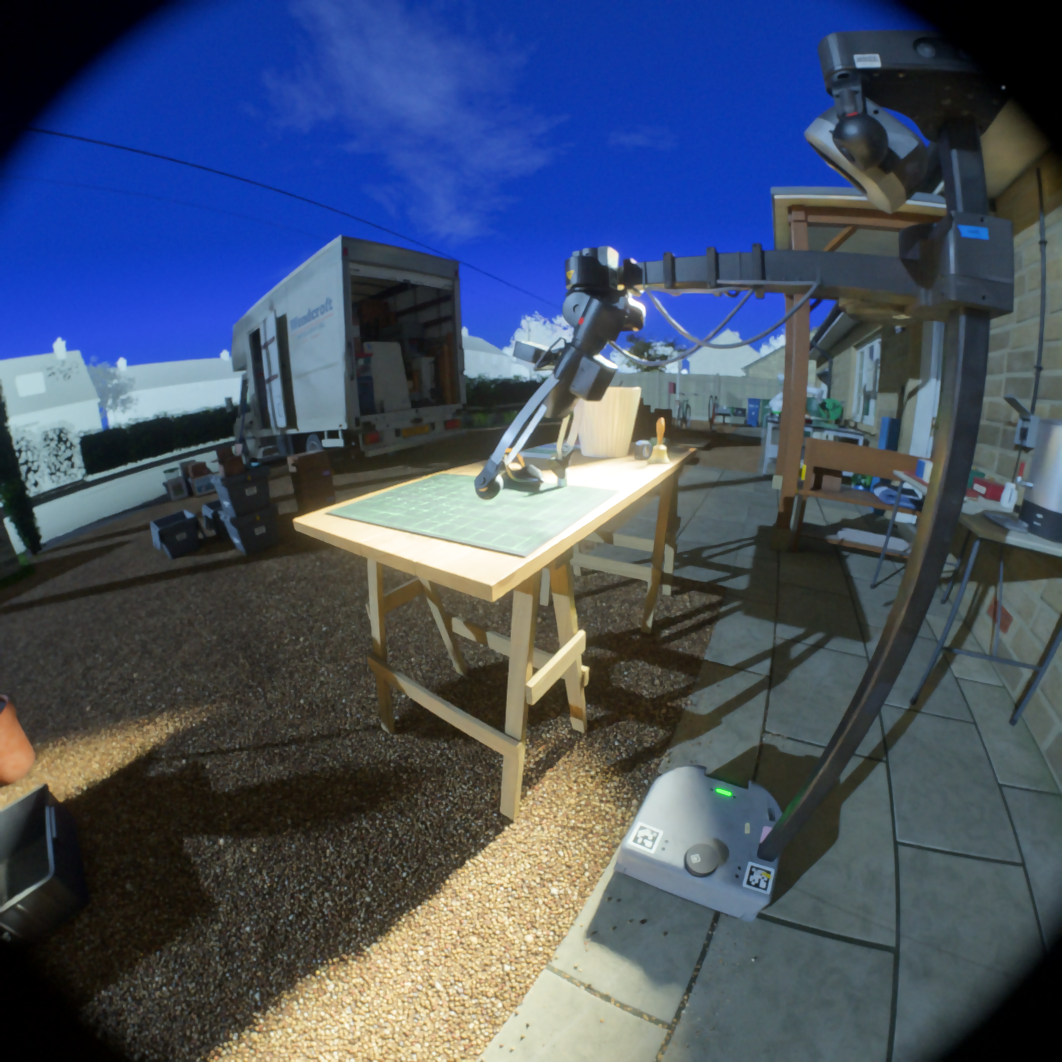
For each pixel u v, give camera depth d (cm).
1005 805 53.4
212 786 86.6
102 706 105.6
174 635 162.3
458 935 59.7
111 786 74.7
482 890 70.4
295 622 180.0
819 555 229.6
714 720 115.9
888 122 13.7
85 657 133.7
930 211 107.2
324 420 495.0
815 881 59.5
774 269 33.6
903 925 41.4
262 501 269.1
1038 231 57.5
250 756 100.9
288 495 461.8
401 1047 35.8
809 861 64.7
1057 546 59.2
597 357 44.3
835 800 78.2
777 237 204.2
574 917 63.6
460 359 588.7
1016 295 85.2
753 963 46.6
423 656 156.8
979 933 30.4
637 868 66.0
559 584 85.7
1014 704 82.6
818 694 118.0
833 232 172.7
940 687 104.2
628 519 309.8
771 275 34.1
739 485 412.3
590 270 39.4
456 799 94.8
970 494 110.1
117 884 48.3
